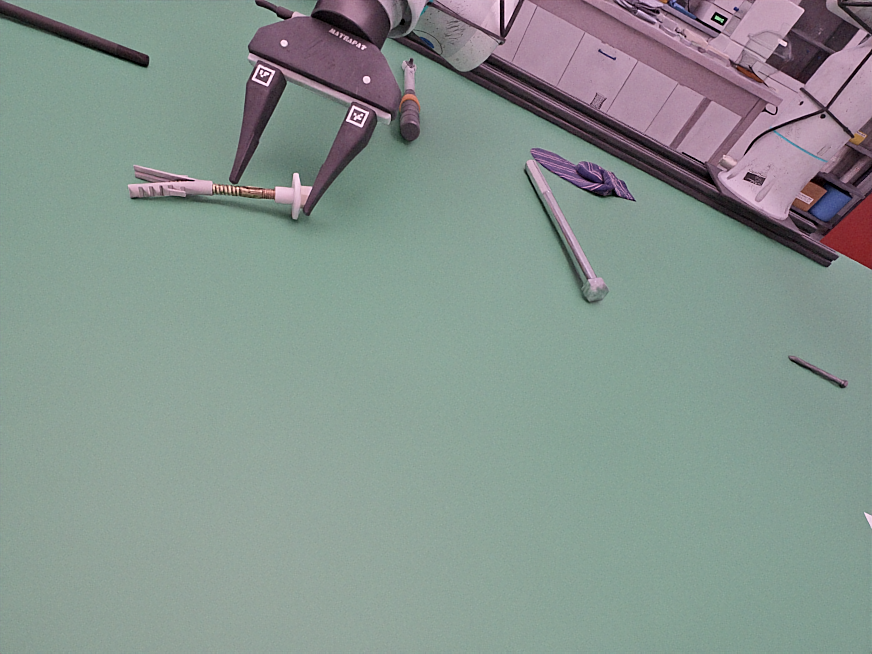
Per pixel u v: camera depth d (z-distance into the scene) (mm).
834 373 666
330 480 285
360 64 416
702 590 334
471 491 317
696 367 535
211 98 530
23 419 245
